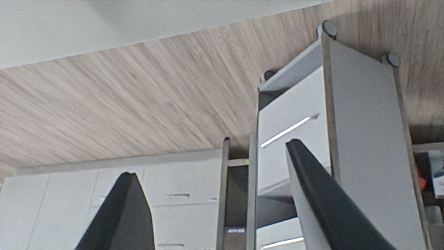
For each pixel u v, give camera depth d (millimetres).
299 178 60
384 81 1480
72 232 2580
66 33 306
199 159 2572
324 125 1243
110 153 2749
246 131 2316
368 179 1214
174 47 1643
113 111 2186
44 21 295
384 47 1573
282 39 1559
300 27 1493
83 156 2828
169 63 1747
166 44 1629
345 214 51
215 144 2512
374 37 1524
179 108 2111
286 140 1410
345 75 1368
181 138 2458
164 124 2295
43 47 324
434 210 2112
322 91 1302
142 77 1861
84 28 299
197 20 283
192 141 2490
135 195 69
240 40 1578
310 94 1358
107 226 58
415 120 2087
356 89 1369
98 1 273
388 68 1531
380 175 1252
